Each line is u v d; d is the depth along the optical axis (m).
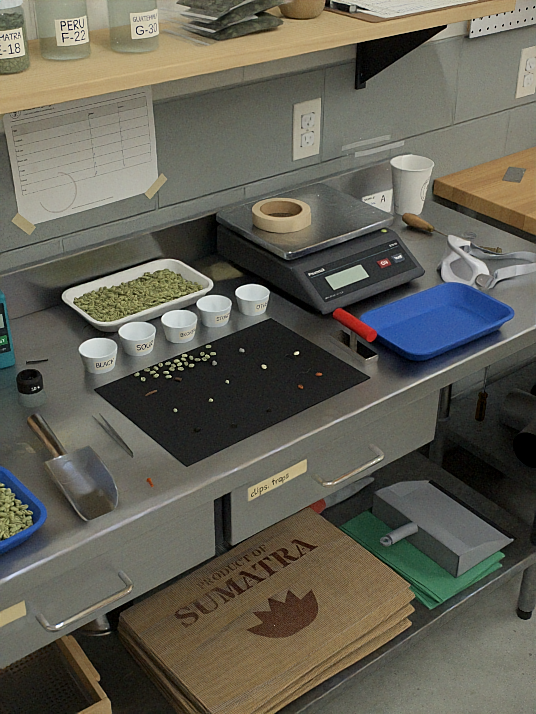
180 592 1.907
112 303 1.677
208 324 1.650
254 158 1.889
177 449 1.351
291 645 1.795
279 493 1.421
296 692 1.783
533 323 1.666
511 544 2.151
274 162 1.926
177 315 1.635
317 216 1.814
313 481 1.462
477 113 2.257
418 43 1.812
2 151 1.552
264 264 1.753
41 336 1.624
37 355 1.571
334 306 1.674
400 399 1.494
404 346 1.593
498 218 2.136
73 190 1.661
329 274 1.706
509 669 2.146
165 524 1.292
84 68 1.359
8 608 1.176
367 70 1.943
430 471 2.372
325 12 1.674
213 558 2.109
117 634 1.924
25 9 1.479
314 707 1.797
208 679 1.731
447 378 1.553
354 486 2.288
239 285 1.787
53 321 1.668
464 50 2.137
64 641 1.794
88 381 1.505
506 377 2.769
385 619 1.896
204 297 1.674
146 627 1.834
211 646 1.795
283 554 2.000
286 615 1.857
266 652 1.782
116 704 1.782
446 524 2.167
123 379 1.506
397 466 2.389
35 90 1.265
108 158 1.678
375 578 1.946
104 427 1.390
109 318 1.629
